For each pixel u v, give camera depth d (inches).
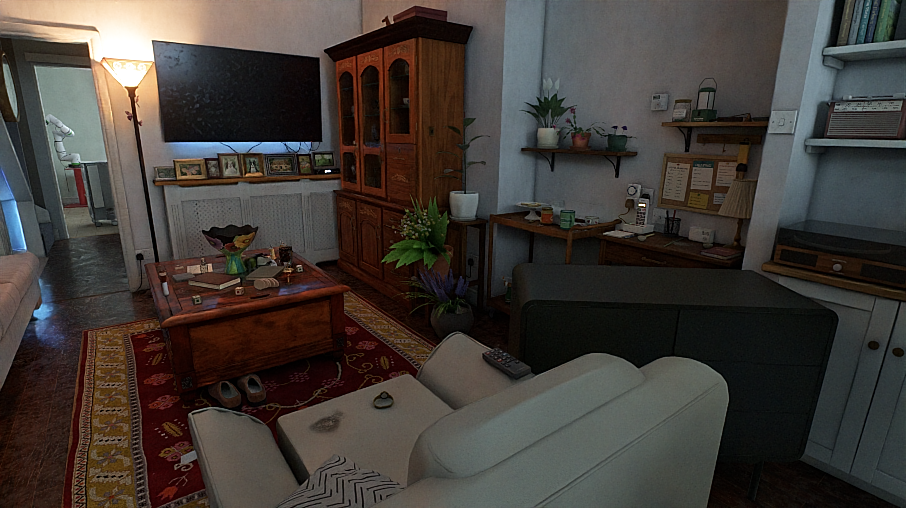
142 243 144.42
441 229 115.51
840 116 68.08
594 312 56.92
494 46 116.44
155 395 87.59
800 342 56.18
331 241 178.77
